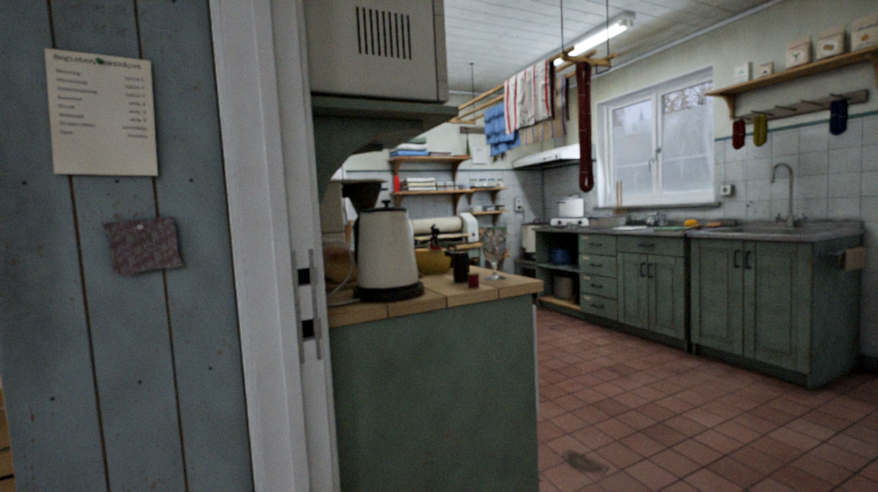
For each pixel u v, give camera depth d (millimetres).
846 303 2307
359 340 874
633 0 2561
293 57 698
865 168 2327
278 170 684
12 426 639
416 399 940
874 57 2170
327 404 759
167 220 706
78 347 670
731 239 2457
